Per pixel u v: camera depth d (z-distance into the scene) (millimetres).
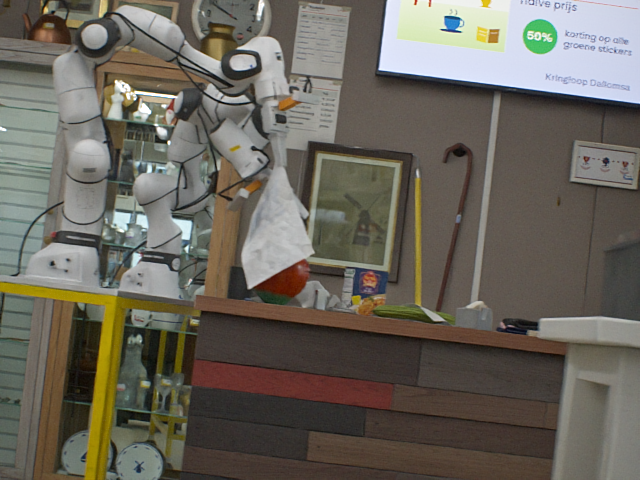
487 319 4176
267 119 4200
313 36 6372
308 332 4057
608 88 6272
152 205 4891
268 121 4198
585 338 1843
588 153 6315
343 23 6374
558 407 4041
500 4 6296
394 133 6346
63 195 5939
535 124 6343
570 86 6274
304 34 6373
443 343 4058
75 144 4120
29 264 4124
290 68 6366
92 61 4190
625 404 1803
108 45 4119
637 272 1959
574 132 6339
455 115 6348
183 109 4733
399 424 4047
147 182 4873
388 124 6349
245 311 4042
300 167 6343
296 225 4116
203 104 4721
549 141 6338
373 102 6354
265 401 4050
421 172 6336
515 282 6306
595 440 2158
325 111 6354
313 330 4058
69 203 4140
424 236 6321
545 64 6280
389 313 4187
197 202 4914
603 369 1960
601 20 6288
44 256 4111
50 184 5942
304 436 4042
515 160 6335
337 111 6353
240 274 4559
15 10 6392
